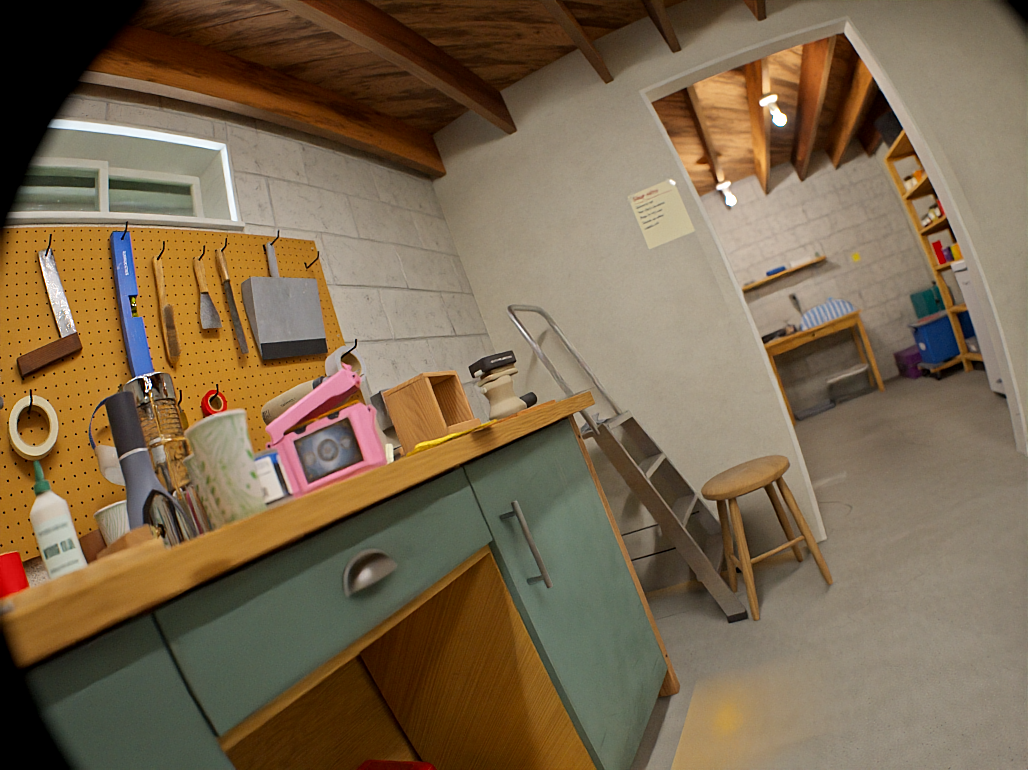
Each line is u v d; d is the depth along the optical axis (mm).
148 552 408
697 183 4563
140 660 327
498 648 964
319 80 1521
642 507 2273
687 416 2142
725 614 1815
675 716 1327
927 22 1426
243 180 1253
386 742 1102
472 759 1061
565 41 1901
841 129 3628
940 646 1039
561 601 1046
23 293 576
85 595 267
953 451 2180
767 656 1426
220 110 1185
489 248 2297
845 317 4212
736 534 1687
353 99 1744
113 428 506
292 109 1388
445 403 1119
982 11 1289
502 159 2201
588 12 1728
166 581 345
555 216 2173
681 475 2110
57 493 602
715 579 1733
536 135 2130
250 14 1023
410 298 1905
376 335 1664
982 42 1345
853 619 1383
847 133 3535
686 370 2111
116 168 953
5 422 518
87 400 705
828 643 1334
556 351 2279
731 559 1869
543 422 1123
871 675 1096
